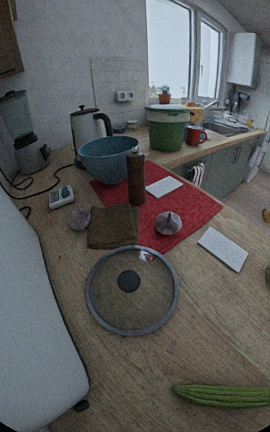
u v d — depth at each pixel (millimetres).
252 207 1601
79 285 233
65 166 574
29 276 162
